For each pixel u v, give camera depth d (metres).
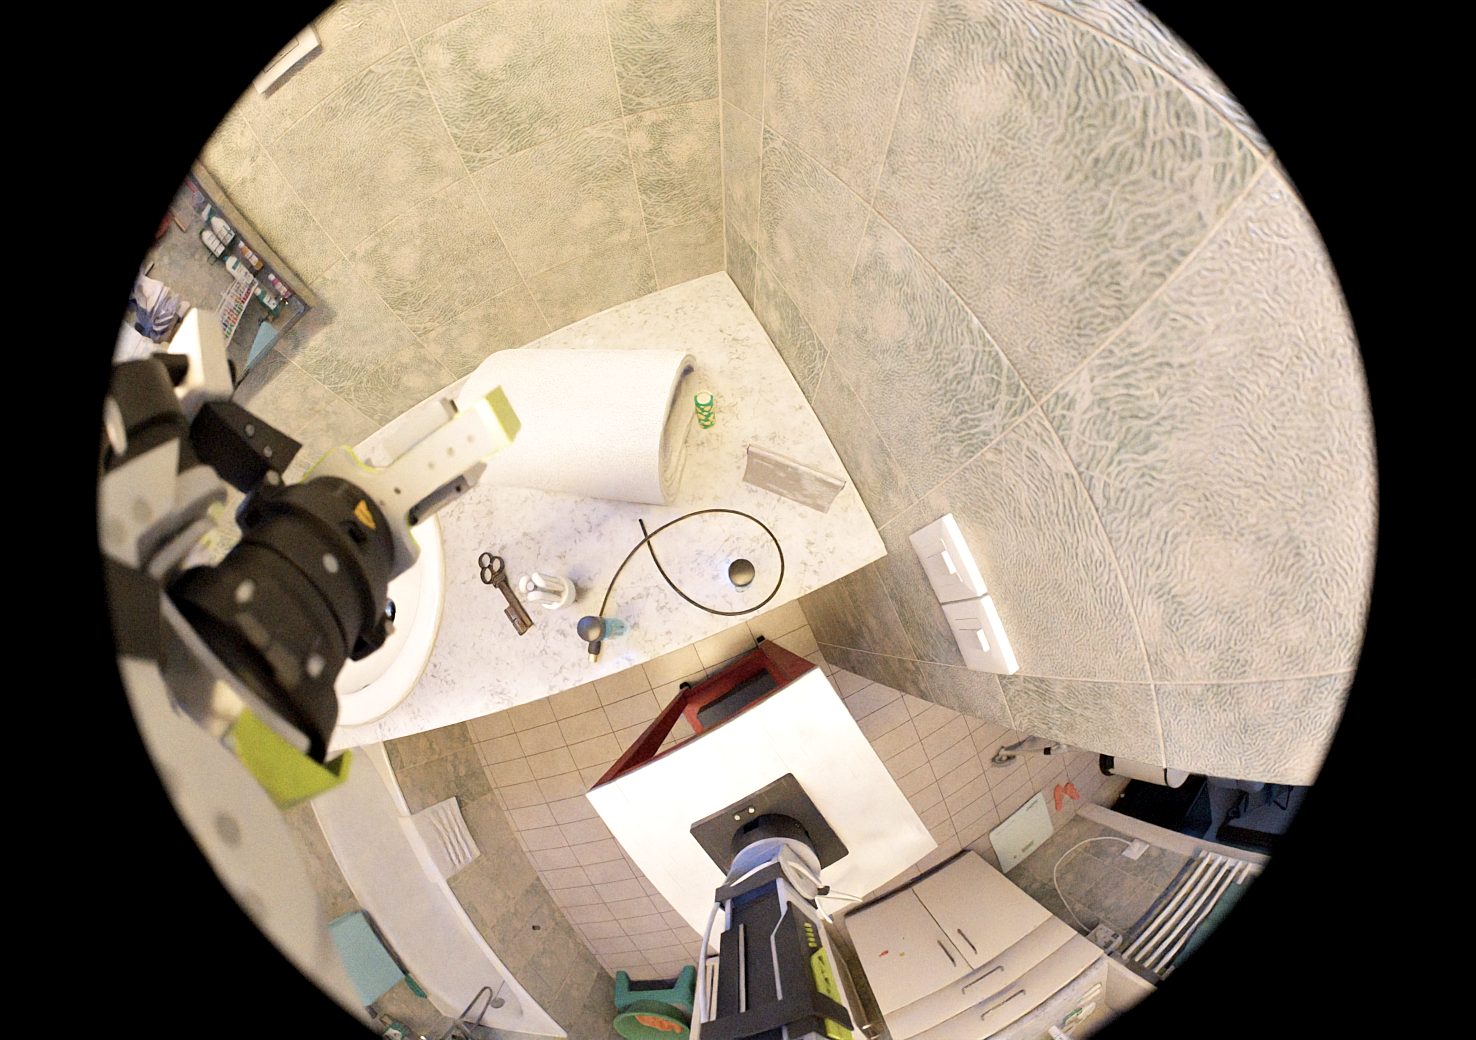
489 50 0.176
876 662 0.744
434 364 0.543
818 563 0.512
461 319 0.501
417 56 0.134
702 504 0.535
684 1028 0.556
